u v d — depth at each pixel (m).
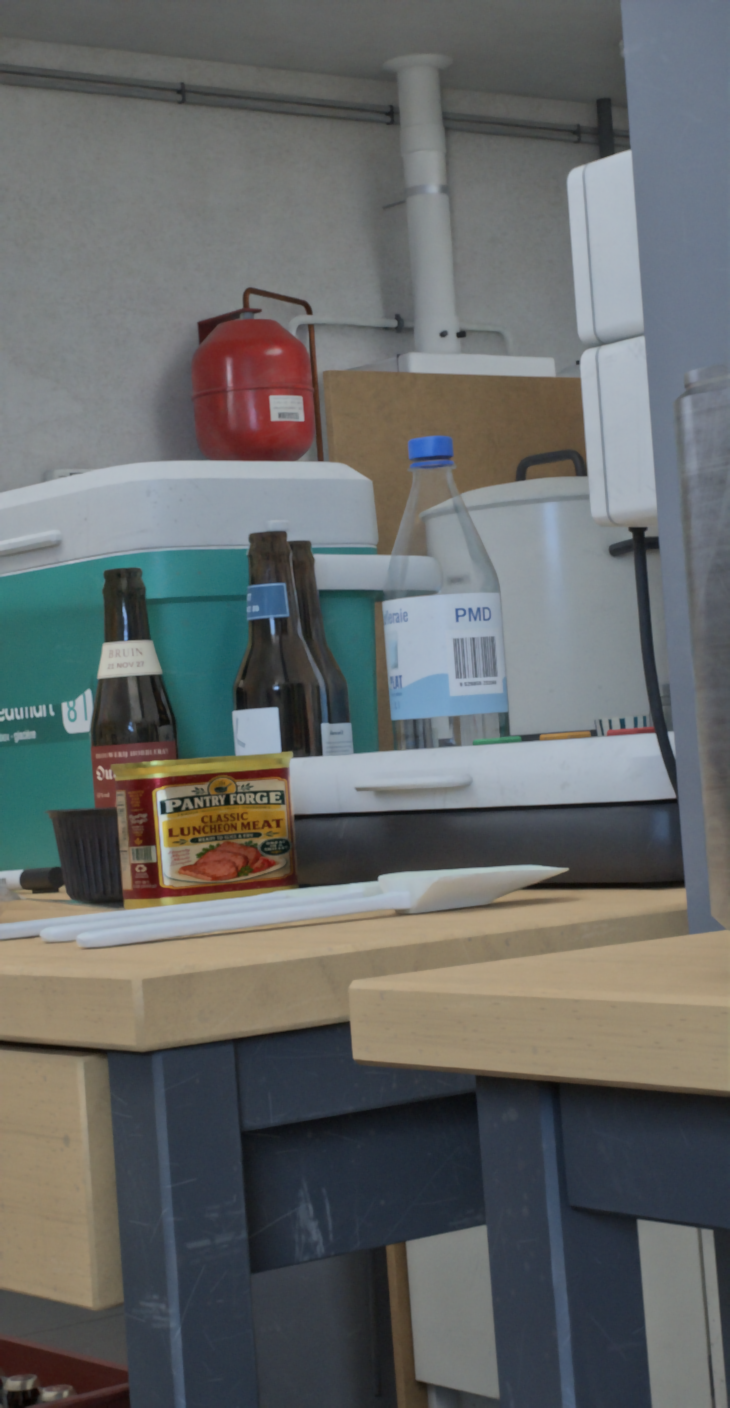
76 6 5.793
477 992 0.905
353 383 3.846
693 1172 0.876
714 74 1.183
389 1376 3.892
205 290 6.268
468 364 6.282
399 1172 1.214
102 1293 1.123
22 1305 5.054
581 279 1.269
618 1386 0.937
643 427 1.240
